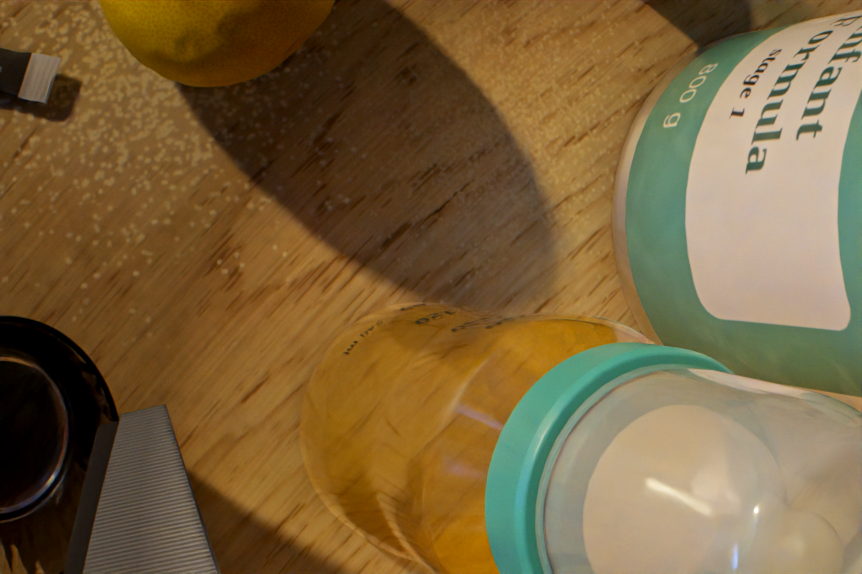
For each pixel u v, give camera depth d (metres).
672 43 0.329
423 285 0.299
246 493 0.280
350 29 0.267
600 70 0.317
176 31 0.199
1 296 0.226
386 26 0.273
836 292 0.263
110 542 0.056
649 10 0.321
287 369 0.280
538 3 0.299
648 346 0.203
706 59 0.319
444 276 0.302
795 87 0.271
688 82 0.315
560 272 0.324
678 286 0.314
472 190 0.302
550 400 0.193
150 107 0.239
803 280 0.271
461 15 0.286
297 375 0.282
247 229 0.265
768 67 0.286
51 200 0.228
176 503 0.058
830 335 0.275
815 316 0.274
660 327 0.335
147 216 0.246
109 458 0.062
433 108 0.288
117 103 0.232
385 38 0.274
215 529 0.276
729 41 0.326
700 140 0.296
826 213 0.257
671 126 0.309
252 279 0.269
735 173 0.283
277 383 0.279
